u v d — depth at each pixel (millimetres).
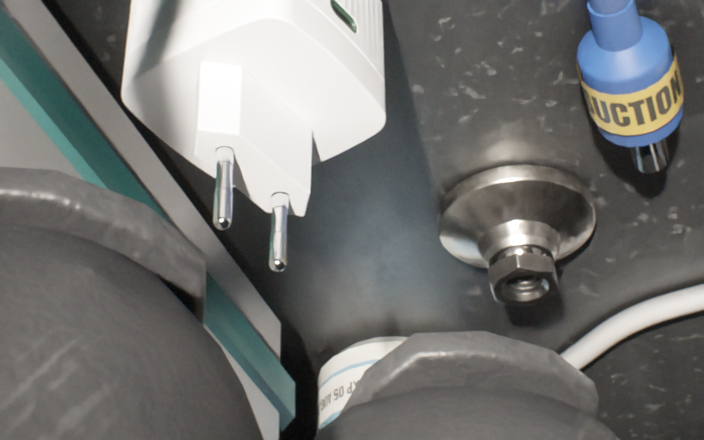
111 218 57
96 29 329
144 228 57
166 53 269
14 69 275
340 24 278
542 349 76
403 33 334
